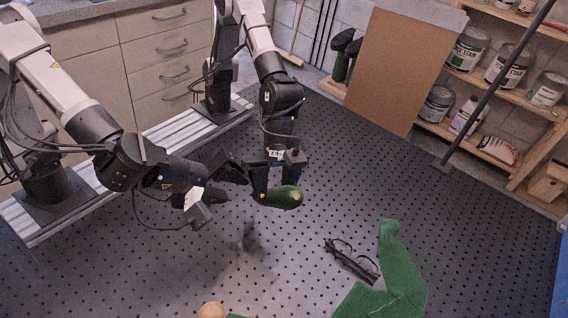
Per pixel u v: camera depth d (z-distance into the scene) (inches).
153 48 60.02
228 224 32.79
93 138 17.66
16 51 17.26
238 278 29.09
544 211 83.61
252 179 27.90
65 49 48.49
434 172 42.77
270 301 28.10
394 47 70.06
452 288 31.48
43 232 28.70
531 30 30.81
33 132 24.71
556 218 82.49
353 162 41.82
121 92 59.67
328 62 114.02
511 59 32.87
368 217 36.00
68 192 29.70
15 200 29.38
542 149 77.45
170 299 27.01
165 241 30.52
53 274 27.01
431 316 29.25
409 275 31.68
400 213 37.07
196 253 30.15
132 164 17.70
